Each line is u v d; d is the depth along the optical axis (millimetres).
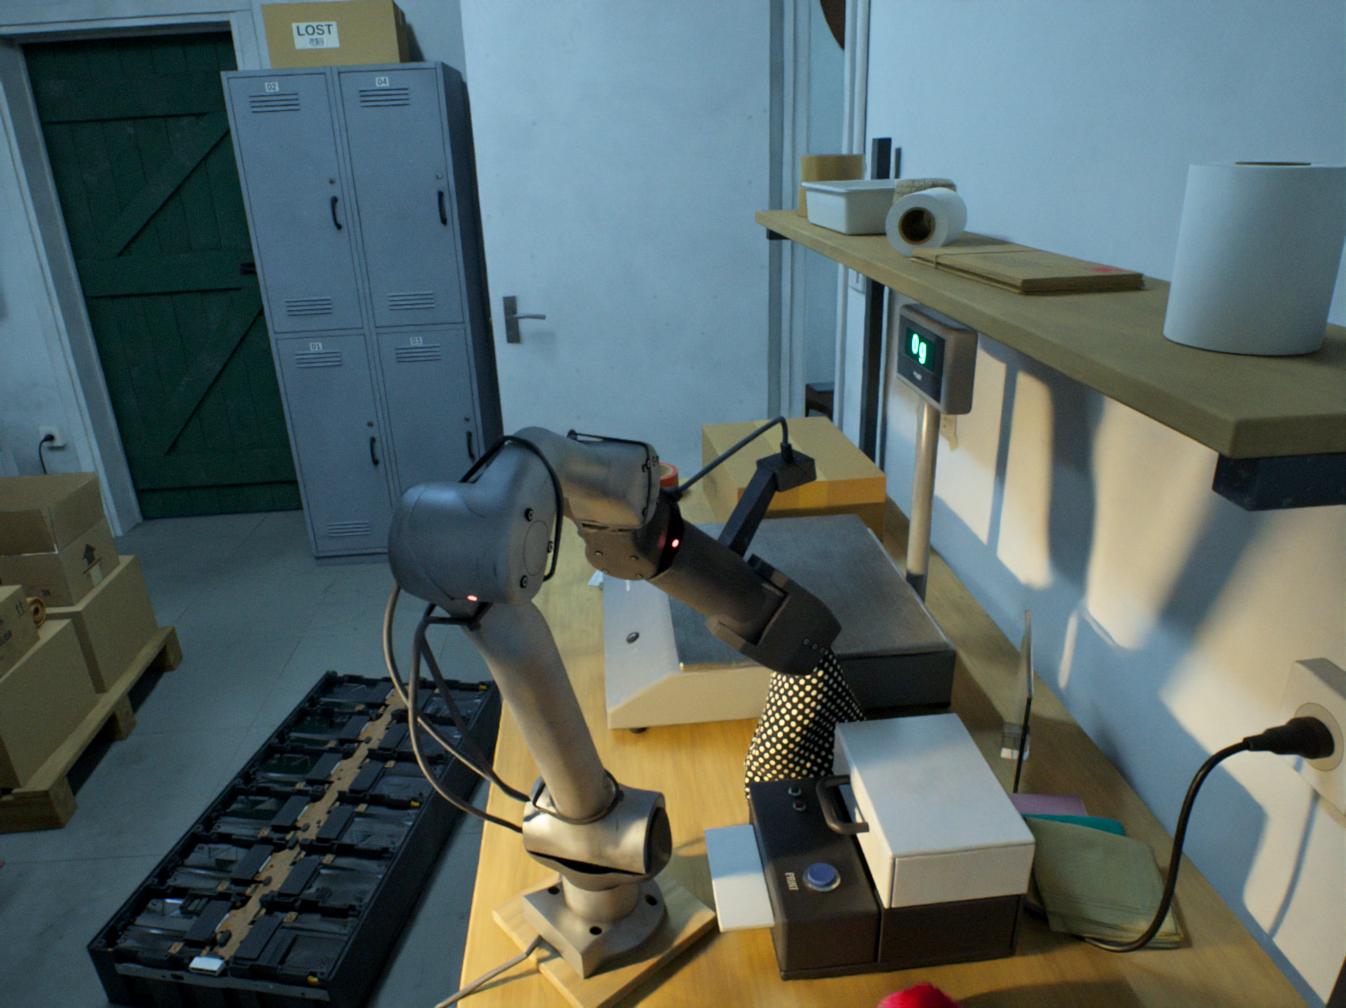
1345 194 473
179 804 2219
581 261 2776
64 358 3525
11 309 3448
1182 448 830
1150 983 701
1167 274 835
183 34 3292
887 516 1594
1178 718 859
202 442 3882
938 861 676
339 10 2831
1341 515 645
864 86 1705
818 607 831
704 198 2723
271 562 3541
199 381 3763
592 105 2609
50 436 3606
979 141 1228
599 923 737
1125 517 933
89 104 3330
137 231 3519
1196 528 816
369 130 2916
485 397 3470
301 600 3232
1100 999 690
